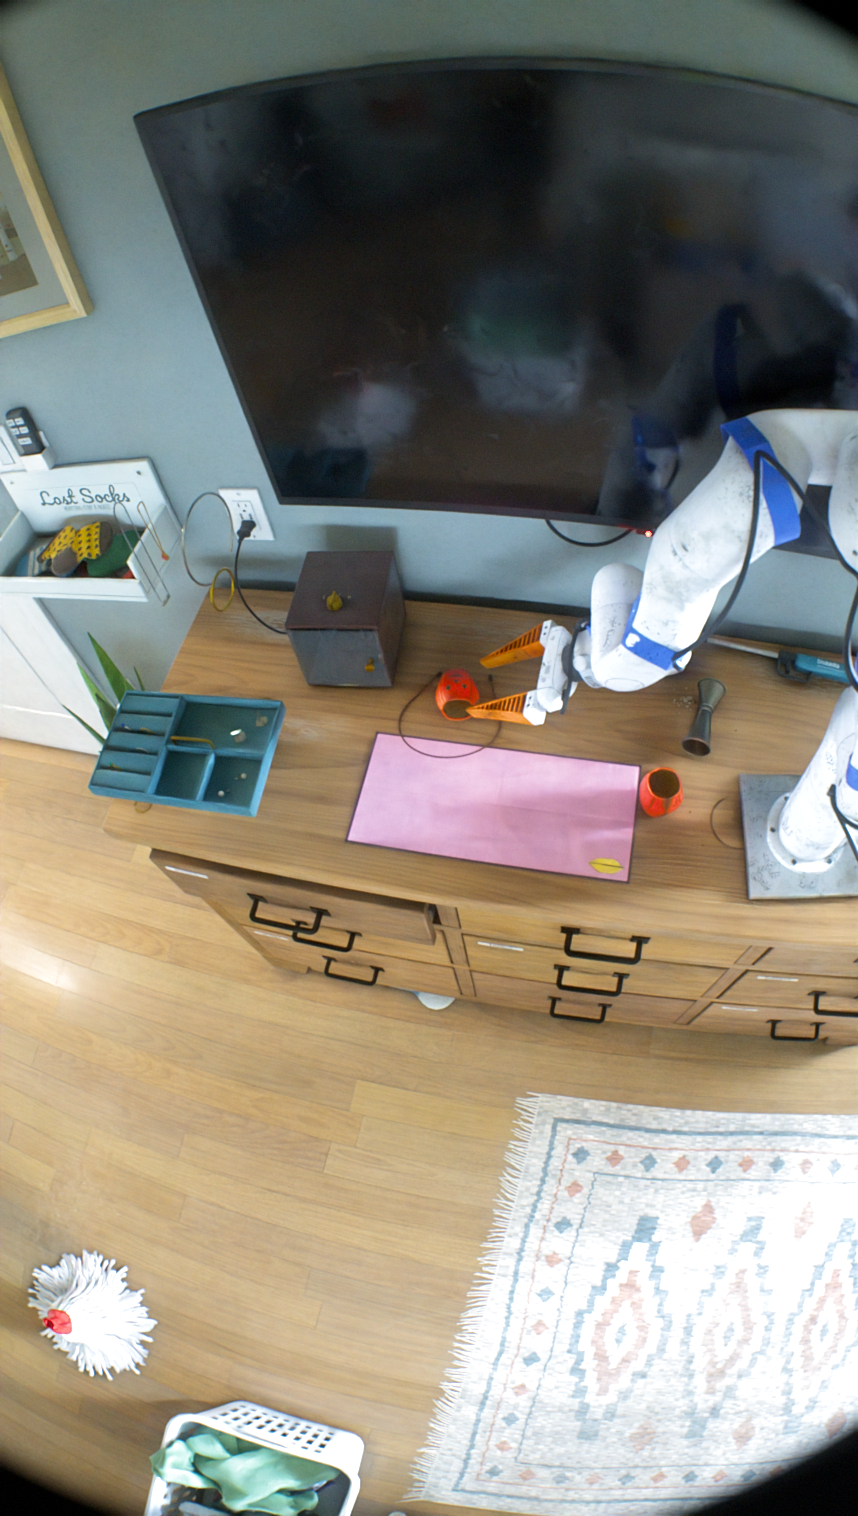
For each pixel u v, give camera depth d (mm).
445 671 1178
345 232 574
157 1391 1223
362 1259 1415
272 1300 1370
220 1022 1777
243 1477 897
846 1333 1064
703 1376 1102
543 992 1439
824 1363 1032
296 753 1137
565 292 587
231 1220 1494
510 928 1123
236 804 999
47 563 1255
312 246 593
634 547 1076
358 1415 1174
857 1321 1074
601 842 992
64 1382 1223
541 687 956
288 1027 1752
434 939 1165
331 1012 1760
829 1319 1103
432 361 696
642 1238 1344
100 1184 1560
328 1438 1135
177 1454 923
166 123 474
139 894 1998
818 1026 1318
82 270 829
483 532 1131
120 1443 1116
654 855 971
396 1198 1492
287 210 559
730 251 495
